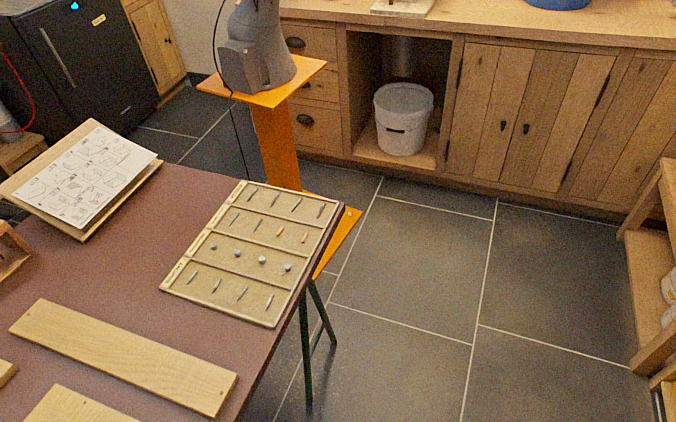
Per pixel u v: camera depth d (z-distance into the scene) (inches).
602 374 57.87
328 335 60.37
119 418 28.41
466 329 63.90
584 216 78.11
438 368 59.99
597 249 72.66
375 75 92.91
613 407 54.88
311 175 91.42
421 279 70.82
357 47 77.28
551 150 69.61
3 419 29.65
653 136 62.18
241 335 32.94
